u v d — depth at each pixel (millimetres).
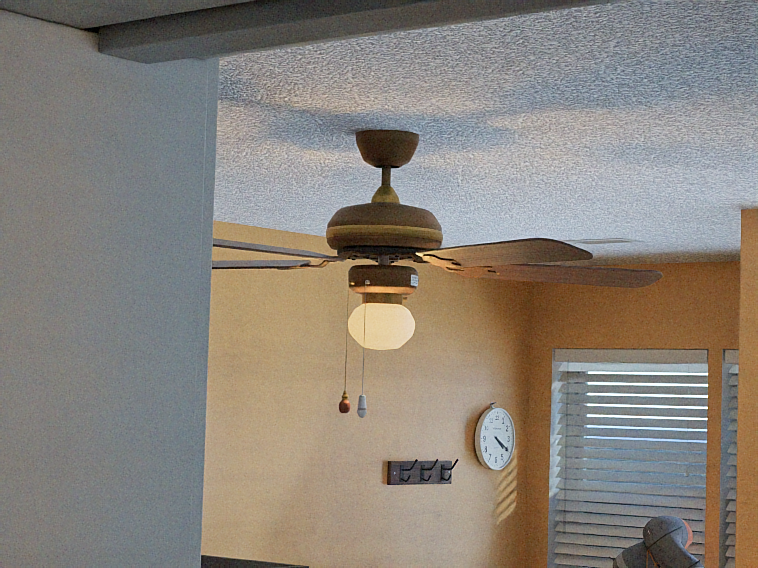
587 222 5529
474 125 3716
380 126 3768
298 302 6136
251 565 5234
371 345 3809
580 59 2989
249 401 5928
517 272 3939
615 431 7053
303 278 6160
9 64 773
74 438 798
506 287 7154
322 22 735
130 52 811
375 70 3143
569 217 5404
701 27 2714
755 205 4954
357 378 6385
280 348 6057
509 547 7135
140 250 833
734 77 3104
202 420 872
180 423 852
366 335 3792
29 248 780
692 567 6322
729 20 2660
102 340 813
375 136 3813
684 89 3233
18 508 772
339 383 6304
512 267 3899
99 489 810
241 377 5899
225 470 5829
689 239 5959
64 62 798
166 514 843
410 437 6628
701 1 2545
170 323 848
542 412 7222
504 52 2951
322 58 3049
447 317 6830
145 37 794
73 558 796
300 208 5384
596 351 7090
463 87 3282
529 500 7230
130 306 827
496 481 7071
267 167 4475
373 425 6453
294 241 6126
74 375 799
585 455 7116
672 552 6347
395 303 3818
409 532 6612
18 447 772
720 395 6720
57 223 793
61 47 797
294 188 4892
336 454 6283
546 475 7187
